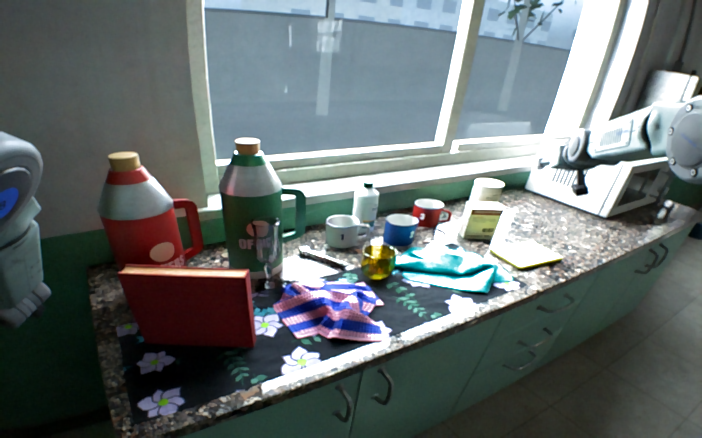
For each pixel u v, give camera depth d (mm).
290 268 943
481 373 1122
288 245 1051
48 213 796
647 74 1721
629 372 1568
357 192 1081
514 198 1513
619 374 1558
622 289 1459
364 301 814
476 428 1301
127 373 604
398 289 884
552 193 1502
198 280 583
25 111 668
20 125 677
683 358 1646
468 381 1109
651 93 1727
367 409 853
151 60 733
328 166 1224
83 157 772
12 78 624
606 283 1268
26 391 1003
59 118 707
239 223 801
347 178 1268
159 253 696
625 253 1121
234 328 653
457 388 1093
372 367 739
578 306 1244
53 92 676
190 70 782
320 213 1188
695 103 298
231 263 893
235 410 561
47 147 725
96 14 636
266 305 802
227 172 763
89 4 619
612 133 505
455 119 1401
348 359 675
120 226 639
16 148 201
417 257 1013
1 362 915
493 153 1608
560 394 1455
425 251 1037
